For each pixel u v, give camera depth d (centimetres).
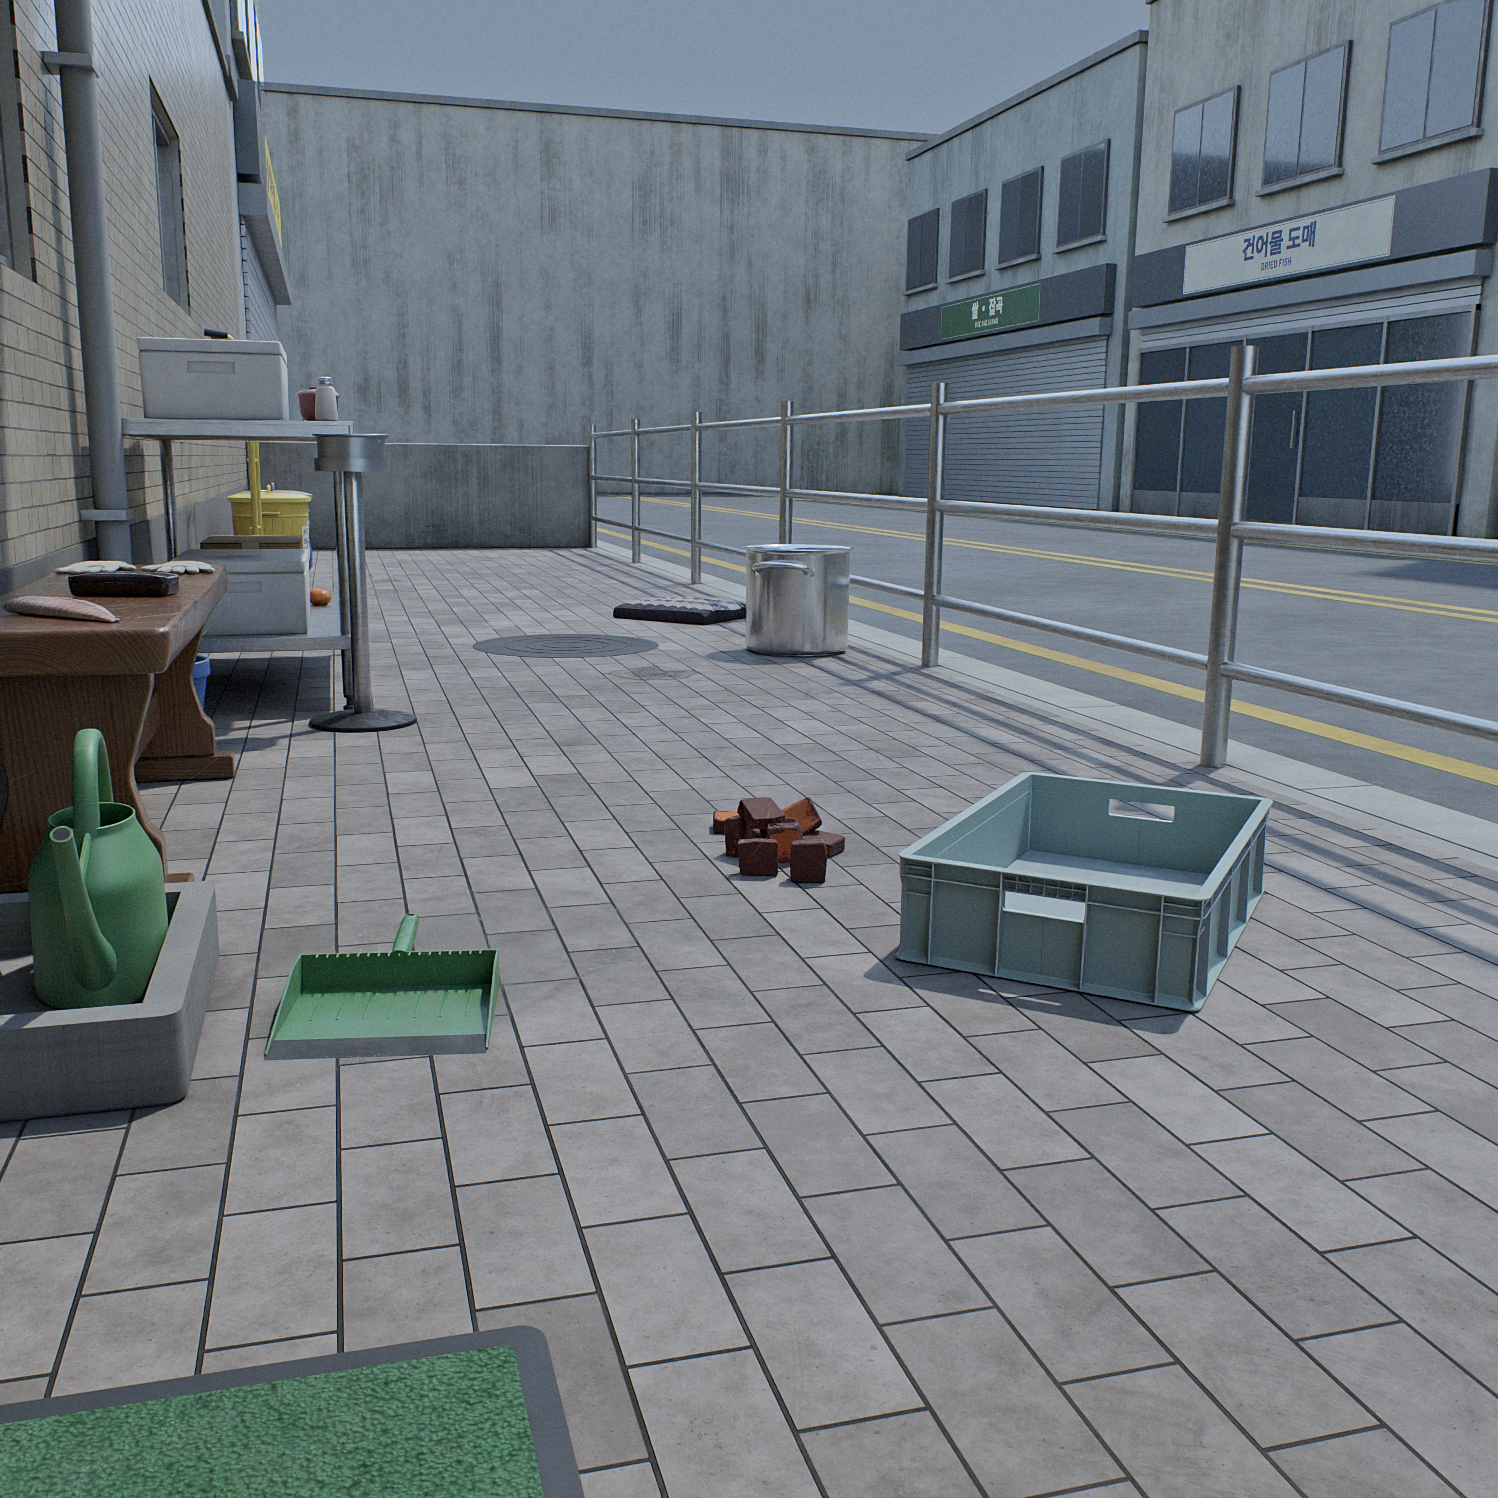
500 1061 156.9
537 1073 153.9
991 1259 118.9
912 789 289.2
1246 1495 92.0
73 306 336.1
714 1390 101.8
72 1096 142.4
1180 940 172.9
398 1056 157.9
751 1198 128.3
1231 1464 94.8
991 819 219.0
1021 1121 143.9
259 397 349.9
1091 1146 138.8
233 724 351.3
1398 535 255.8
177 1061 145.2
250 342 346.8
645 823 260.0
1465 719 242.4
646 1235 122.0
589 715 368.7
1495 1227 124.7
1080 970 179.5
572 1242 120.8
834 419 537.8
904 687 419.8
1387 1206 128.1
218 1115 143.3
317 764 306.8
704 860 236.4
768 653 485.2
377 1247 119.7
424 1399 99.8
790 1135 140.4
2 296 262.5
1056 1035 165.6
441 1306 111.5
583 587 734.3
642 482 875.9
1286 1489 92.5
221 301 819.2
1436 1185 131.9
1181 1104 148.1
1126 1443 96.7
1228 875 188.3
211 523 677.6
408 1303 111.9
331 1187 129.5
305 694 396.5
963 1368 104.6
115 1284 114.0
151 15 528.3
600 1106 146.2
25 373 279.4
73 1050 141.6
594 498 1053.1
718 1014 170.8
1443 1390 102.6
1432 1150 138.7
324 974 177.0
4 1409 98.6
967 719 368.6
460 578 781.0
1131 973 176.5
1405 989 181.3
